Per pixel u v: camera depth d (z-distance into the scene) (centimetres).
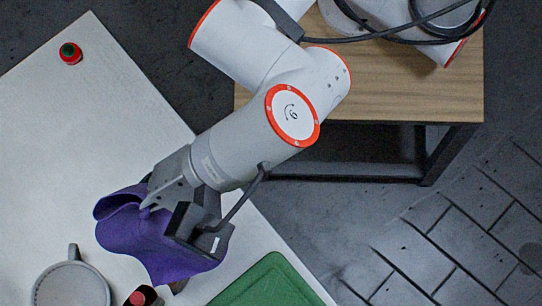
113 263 214.5
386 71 237.6
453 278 304.4
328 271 304.5
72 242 215.1
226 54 161.3
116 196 182.1
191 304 213.4
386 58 238.1
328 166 295.3
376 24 234.7
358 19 222.1
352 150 309.7
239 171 156.2
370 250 305.4
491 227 306.7
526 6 316.3
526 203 307.6
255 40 160.7
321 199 307.5
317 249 305.4
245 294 212.2
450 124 239.2
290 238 305.8
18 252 214.7
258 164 154.0
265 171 153.4
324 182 308.2
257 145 152.4
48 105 219.2
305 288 212.4
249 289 212.4
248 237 215.4
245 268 214.5
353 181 308.3
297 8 166.2
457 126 246.1
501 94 312.3
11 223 215.6
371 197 307.7
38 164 217.4
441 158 271.8
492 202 307.6
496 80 312.9
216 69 313.0
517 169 309.1
